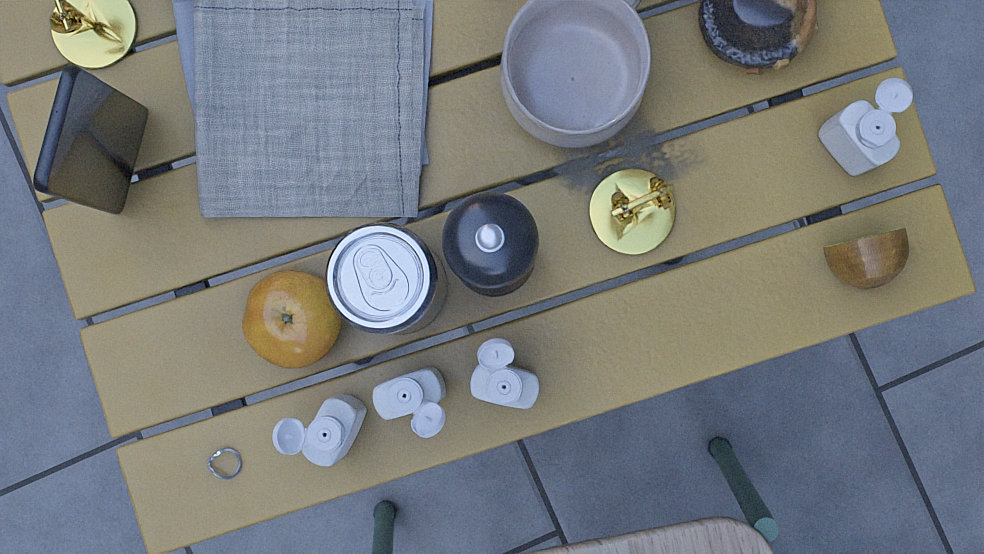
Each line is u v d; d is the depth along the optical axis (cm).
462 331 178.3
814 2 103.4
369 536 177.5
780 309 106.2
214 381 106.3
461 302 106.4
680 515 177.4
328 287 89.3
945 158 178.7
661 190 97.0
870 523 177.2
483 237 85.7
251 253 106.6
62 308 178.7
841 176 106.6
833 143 103.8
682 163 106.7
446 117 106.9
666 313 106.3
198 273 106.6
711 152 106.7
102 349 106.5
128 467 106.1
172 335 106.5
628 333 106.3
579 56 106.0
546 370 106.2
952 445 177.4
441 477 177.7
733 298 106.3
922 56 179.1
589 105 105.9
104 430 178.2
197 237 106.7
